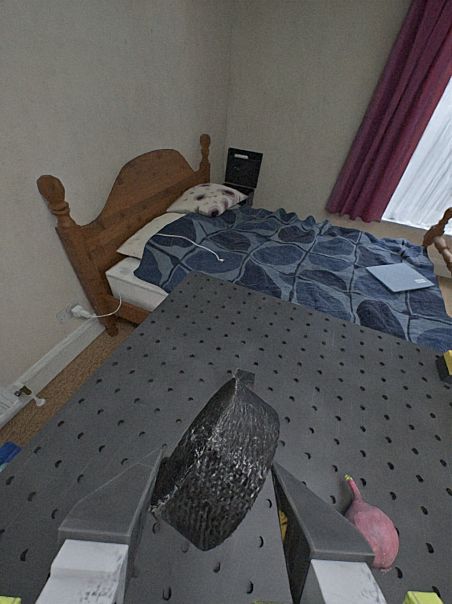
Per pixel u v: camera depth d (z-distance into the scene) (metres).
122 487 0.105
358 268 1.497
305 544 0.092
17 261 1.017
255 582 0.324
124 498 0.099
